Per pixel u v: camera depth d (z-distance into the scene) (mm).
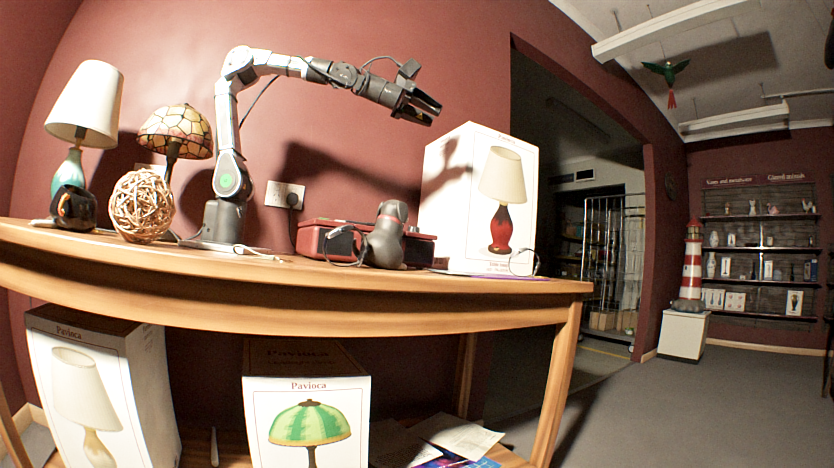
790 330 1673
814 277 1379
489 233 847
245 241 810
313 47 894
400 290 480
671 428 1076
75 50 397
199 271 330
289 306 421
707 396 1328
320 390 502
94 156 527
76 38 384
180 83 672
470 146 821
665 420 1173
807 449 366
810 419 536
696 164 2988
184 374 685
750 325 2167
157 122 444
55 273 212
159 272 320
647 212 2370
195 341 716
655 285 2317
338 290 460
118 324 352
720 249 2553
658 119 2537
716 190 2736
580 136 3894
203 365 722
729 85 1786
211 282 362
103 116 373
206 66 712
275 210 857
